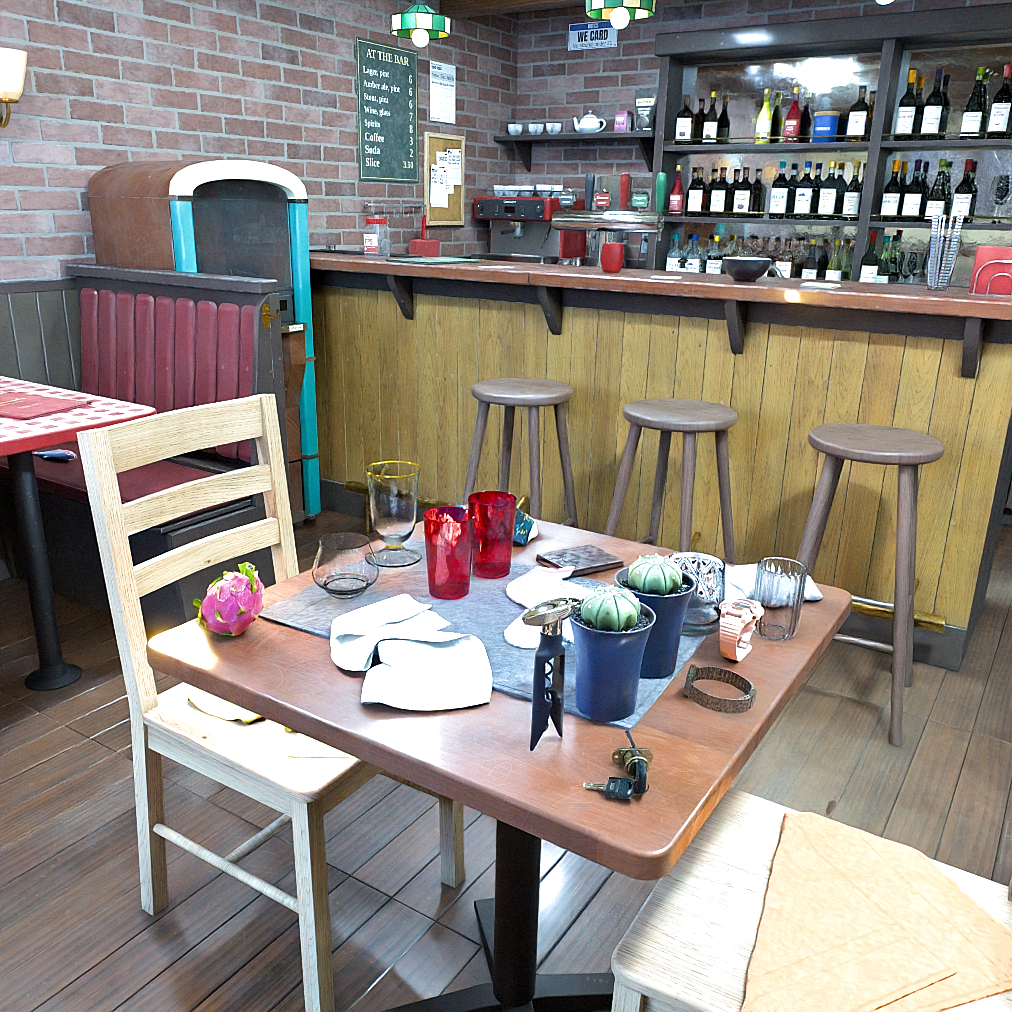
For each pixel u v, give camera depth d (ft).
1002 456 8.390
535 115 17.373
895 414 8.736
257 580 3.910
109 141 10.780
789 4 14.510
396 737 3.289
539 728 3.192
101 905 5.817
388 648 3.699
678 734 3.345
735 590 4.442
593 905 5.899
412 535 5.294
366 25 13.886
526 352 10.826
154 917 5.728
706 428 8.166
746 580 4.435
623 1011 3.593
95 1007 5.087
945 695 8.568
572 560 4.824
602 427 10.521
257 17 12.208
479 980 5.312
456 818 5.882
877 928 3.723
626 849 2.748
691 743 3.291
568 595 4.357
